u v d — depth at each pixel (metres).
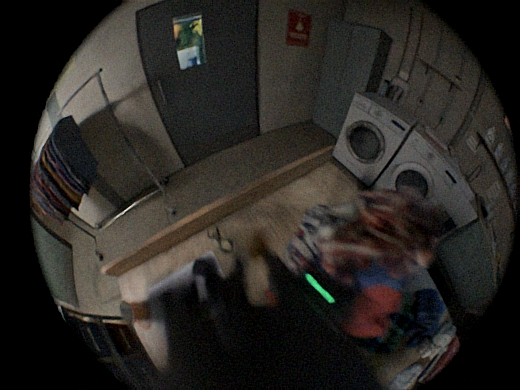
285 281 0.078
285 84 1.736
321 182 0.607
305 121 2.543
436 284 0.895
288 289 0.070
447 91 0.606
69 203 0.399
